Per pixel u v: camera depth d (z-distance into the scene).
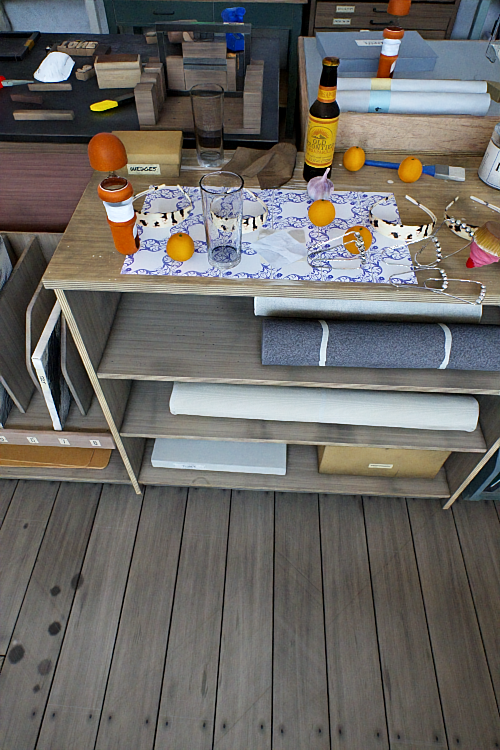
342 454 1.391
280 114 3.319
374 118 1.089
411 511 1.508
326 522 1.485
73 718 1.171
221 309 1.189
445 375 1.059
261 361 1.057
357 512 1.505
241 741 1.144
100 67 1.311
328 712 1.184
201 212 0.961
